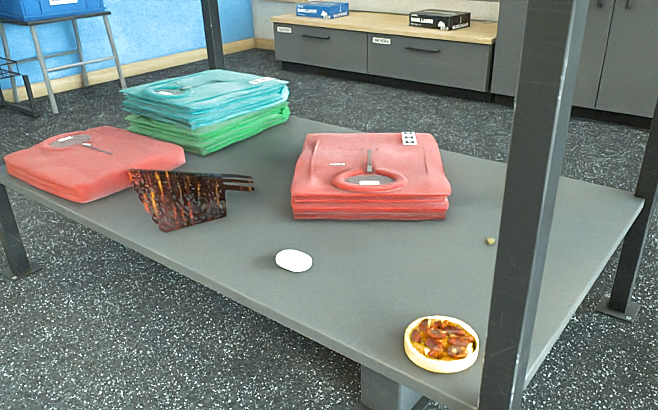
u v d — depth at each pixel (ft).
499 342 1.785
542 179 1.494
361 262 2.919
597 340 3.672
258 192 3.716
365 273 2.826
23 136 7.564
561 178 3.829
